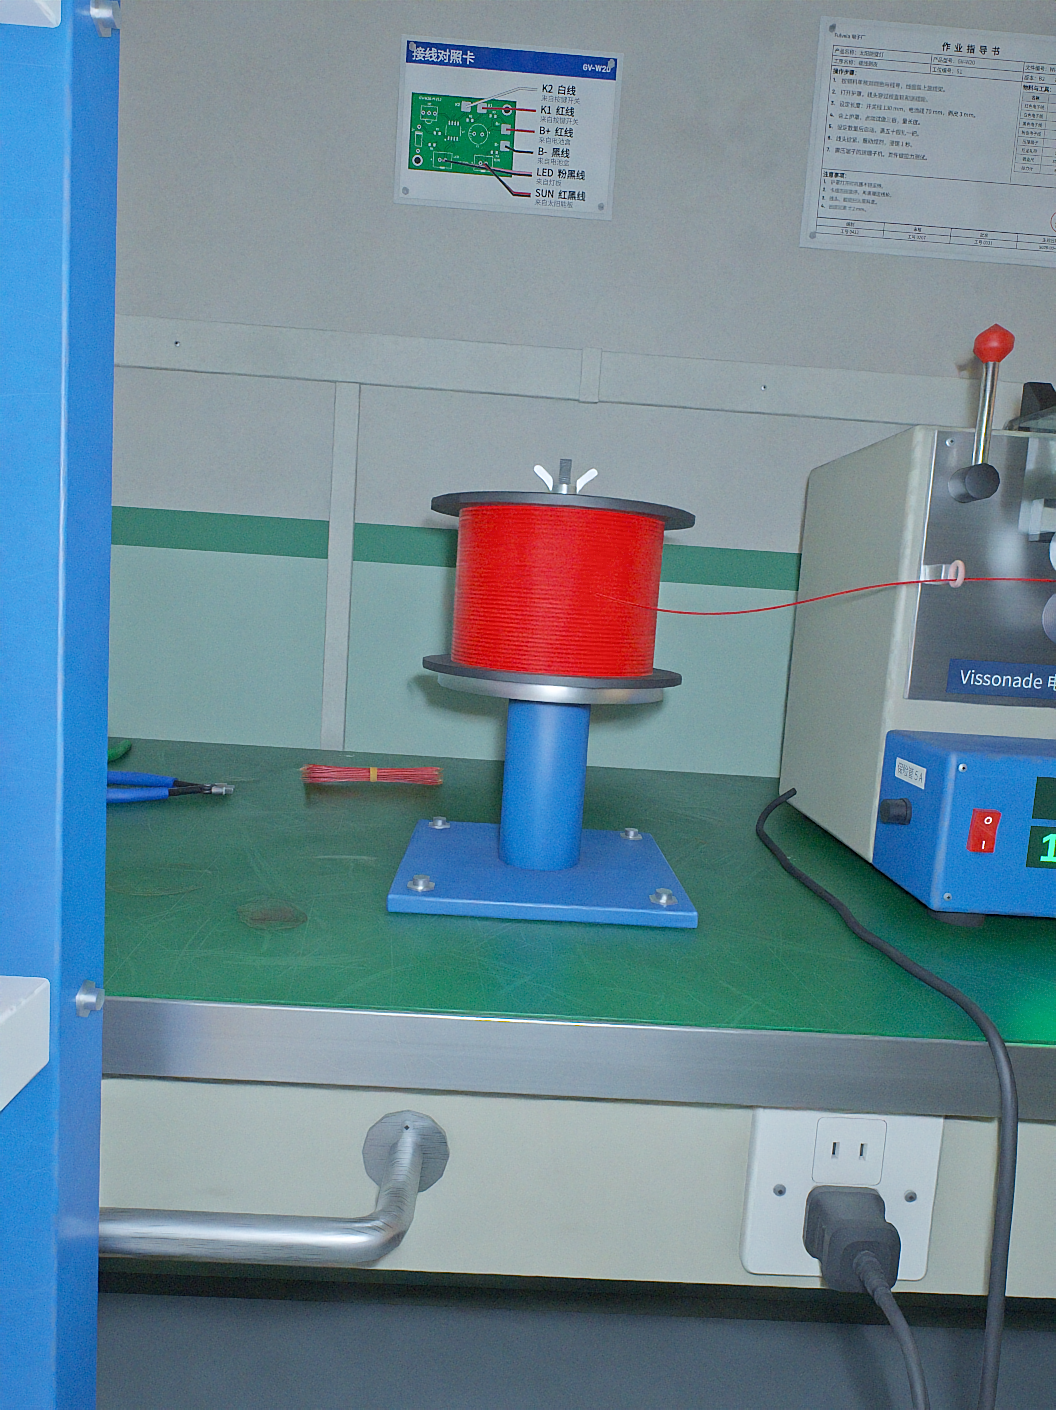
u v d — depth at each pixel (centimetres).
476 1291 105.3
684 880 58.7
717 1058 38.1
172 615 96.2
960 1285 43.1
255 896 50.4
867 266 94.2
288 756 91.4
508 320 93.9
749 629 97.9
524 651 50.4
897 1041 38.2
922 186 93.2
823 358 95.1
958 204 93.4
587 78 91.2
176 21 90.0
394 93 91.3
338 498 94.3
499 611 50.9
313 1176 41.7
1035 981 45.7
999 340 53.8
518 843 55.5
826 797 69.0
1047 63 92.2
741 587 97.4
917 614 58.1
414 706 97.9
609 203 92.6
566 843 55.7
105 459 30.8
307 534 95.7
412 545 96.1
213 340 92.3
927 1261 42.0
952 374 95.6
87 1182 33.0
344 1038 37.6
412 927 47.3
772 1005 40.8
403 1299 105.2
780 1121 41.0
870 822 60.7
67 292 27.6
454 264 93.2
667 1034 37.9
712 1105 41.8
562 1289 105.6
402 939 45.6
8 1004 27.8
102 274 29.7
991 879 51.4
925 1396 33.2
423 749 98.4
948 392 94.7
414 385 93.3
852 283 94.4
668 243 93.5
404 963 42.7
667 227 93.3
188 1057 37.5
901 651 59.0
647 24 91.2
